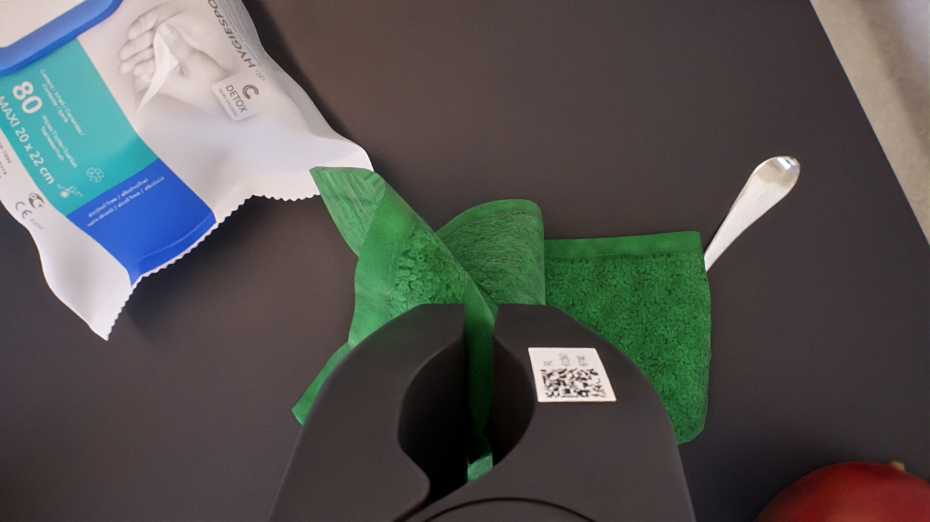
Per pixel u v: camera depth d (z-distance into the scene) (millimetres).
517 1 370
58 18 284
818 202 385
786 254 386
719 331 388
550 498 109
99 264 323
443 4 369
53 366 375
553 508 107
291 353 379
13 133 293
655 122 378
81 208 303
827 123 382
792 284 387
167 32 292
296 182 338
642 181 380
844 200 385
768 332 389
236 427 381
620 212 381
